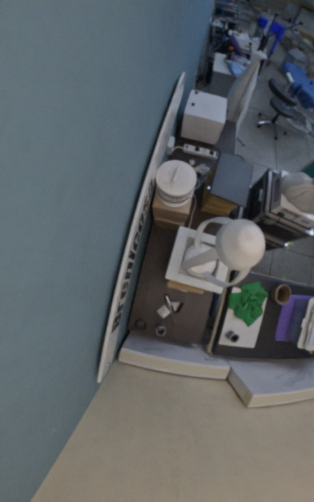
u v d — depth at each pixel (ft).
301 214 3.288
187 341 3.488
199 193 3.902
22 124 0.341
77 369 1.166
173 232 3.786
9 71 0.203
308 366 2.841
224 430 1.472
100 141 0.829
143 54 0.828
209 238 2.288
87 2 0.206
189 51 2.497
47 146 0.482
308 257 6.240
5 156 0.333
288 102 4.571
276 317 3.219
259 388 2.100
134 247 2.059
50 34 0.220
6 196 0.383
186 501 0.479
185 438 1.330
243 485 0.582
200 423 1.618
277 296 3.255
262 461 0.851
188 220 3.820
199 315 3.561
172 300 3.605
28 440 0.441
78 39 0.323
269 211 3.767
